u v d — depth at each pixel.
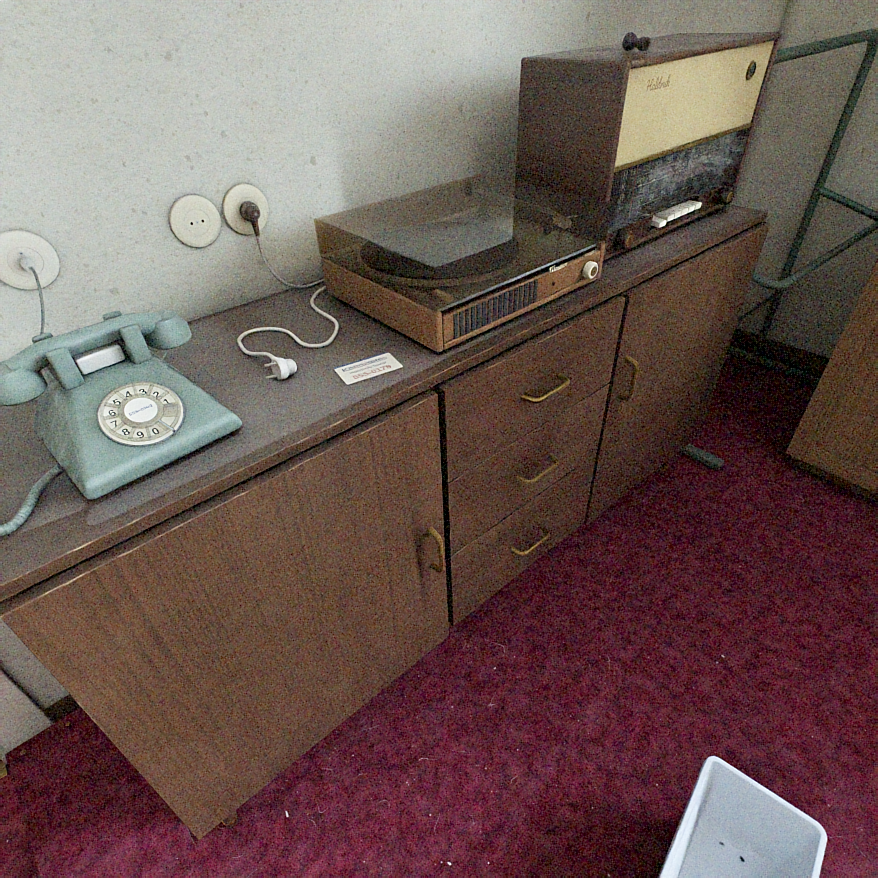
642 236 1.146
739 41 1.054
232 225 0.964
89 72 0.763
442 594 1.091
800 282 2.084
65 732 1.167
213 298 1.008
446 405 0.830
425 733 1.188
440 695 1.250
